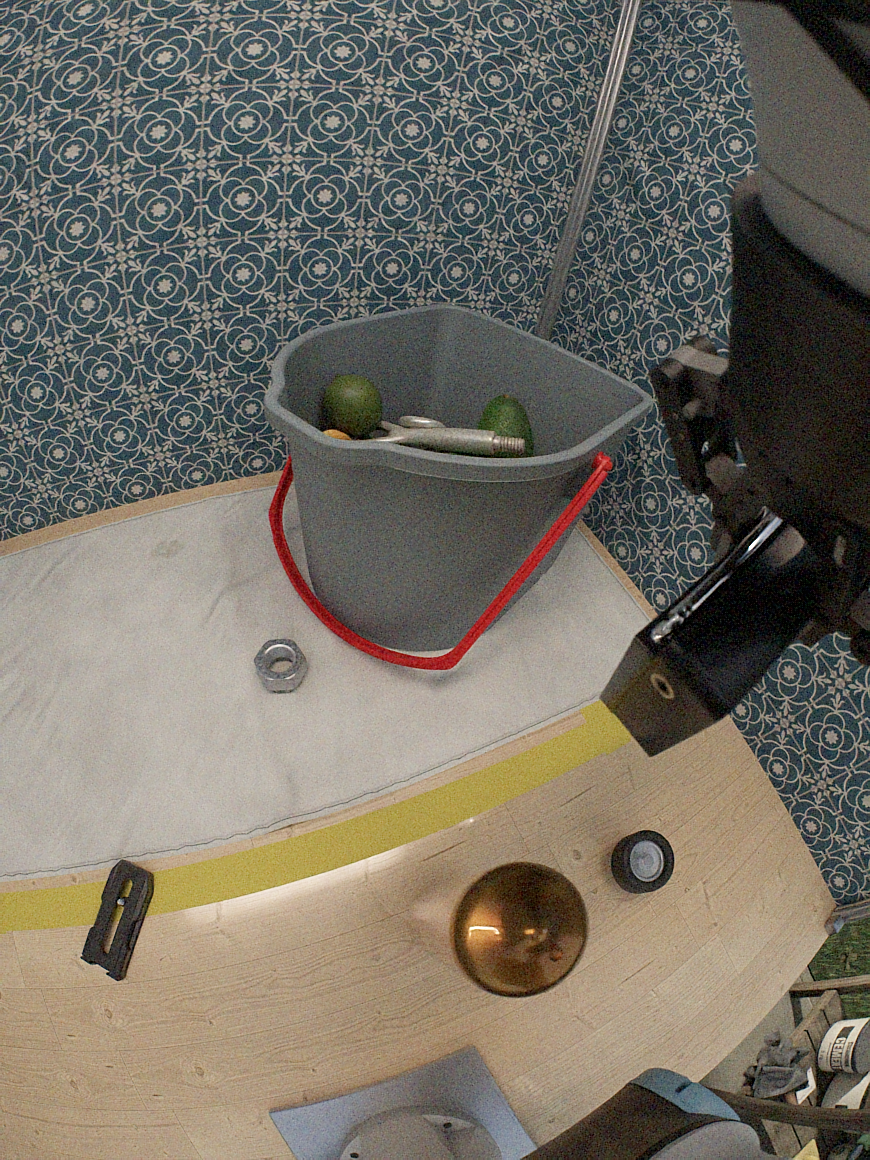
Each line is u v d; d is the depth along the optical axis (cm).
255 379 52.6
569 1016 27.3
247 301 44.1
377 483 30.9
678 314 42.1
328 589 46.1
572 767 43.3
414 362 53.5
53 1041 16.4
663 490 52.9
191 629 46.3
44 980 20.2
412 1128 17.2
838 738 35.0
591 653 52.8
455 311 51.4
